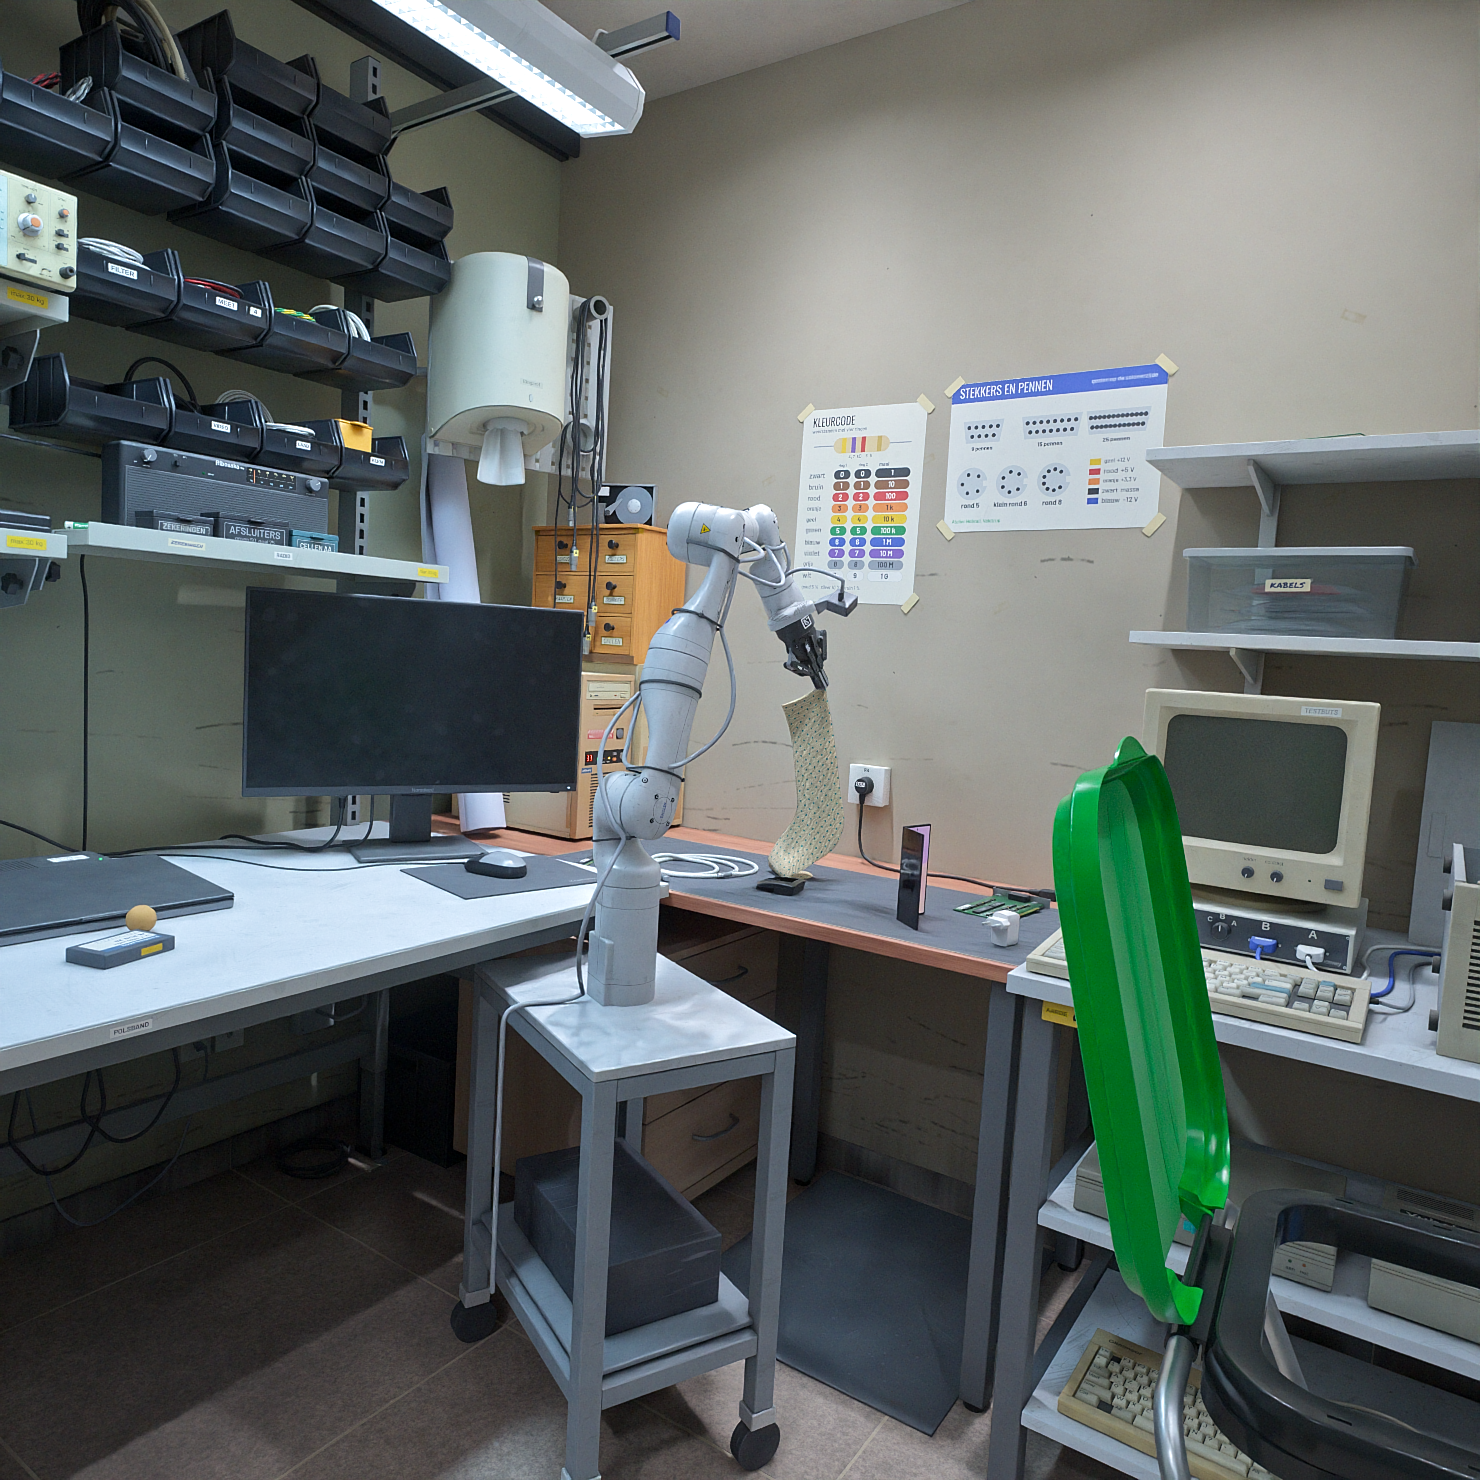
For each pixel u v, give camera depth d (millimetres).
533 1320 1451
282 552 1736
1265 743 1531
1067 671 2040
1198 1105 828
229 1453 1448
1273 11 1806
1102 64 1966
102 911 1399
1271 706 1515
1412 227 1705
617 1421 1550
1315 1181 1385
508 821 2396
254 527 1702
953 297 2144
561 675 2081
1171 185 1906
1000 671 2115
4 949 1293
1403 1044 1192
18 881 1472
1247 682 1850
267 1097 2269
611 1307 1400
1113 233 1965
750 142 2402
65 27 1769
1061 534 2038
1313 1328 1831
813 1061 2237
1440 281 1687
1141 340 1944
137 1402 1532
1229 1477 1284
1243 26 1832
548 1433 1518
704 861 2129
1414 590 1720
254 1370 1612
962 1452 1528
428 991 2612
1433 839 1674
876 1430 1562
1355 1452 535
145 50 1592
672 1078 1333
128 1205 2031
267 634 1808
